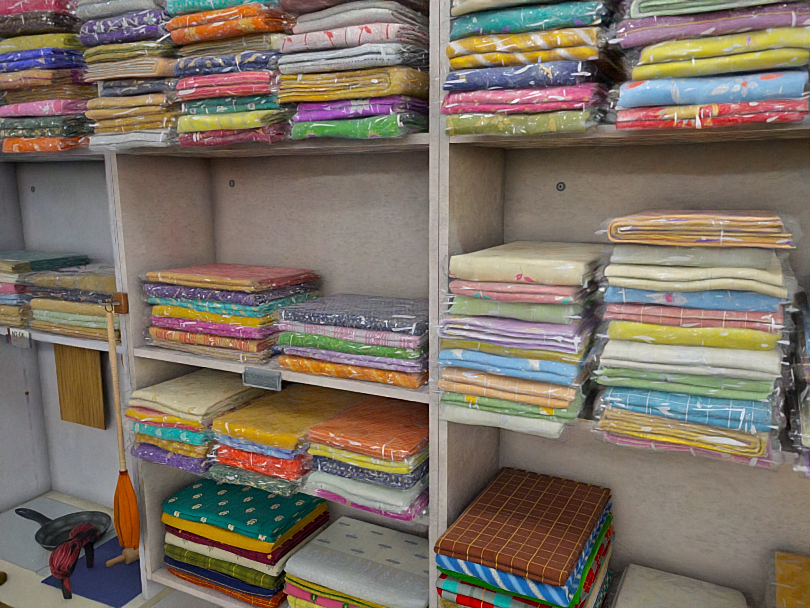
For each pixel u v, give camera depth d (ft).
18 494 7.287
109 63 4.402
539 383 3.361
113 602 5.568
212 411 4.836
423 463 4.225
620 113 3.013
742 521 4.202
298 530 5.280
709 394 3.058
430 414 4.018
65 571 5.514
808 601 3.578
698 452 3.163
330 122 3.774
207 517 5.164
